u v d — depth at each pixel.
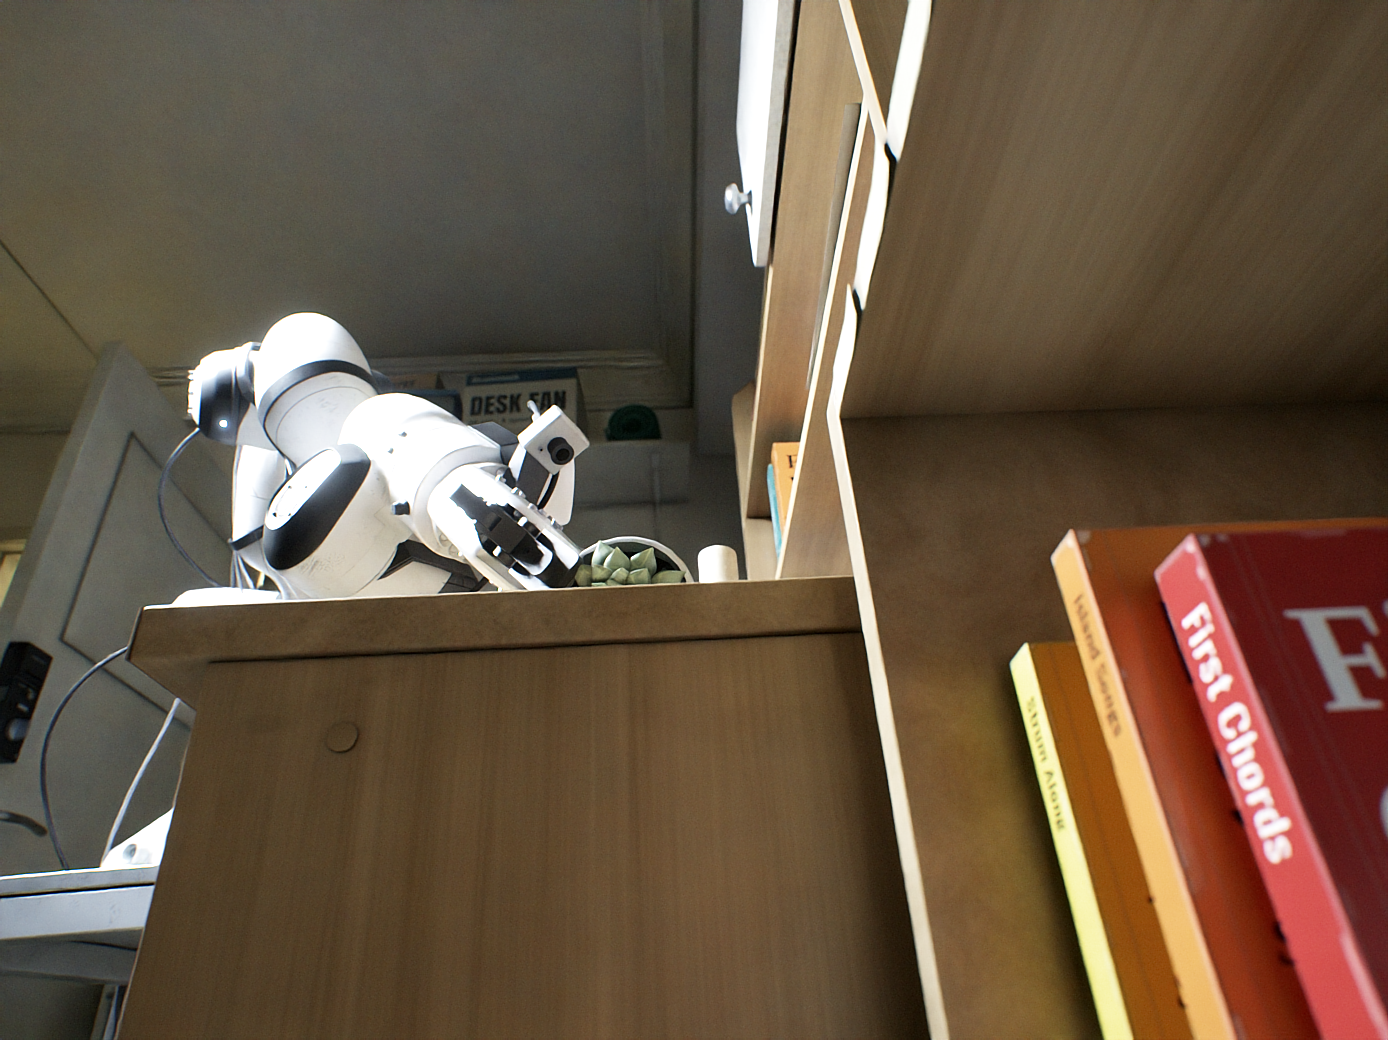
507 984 0.295
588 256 2.597
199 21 1.954
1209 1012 0.181
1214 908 0.186
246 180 2.302
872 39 0.590
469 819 0.323
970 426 0.352
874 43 0.588
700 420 2.726
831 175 0.985
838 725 0.345
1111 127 0.246
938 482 0.337
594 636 0.358
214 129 2.175
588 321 2.822
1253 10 0.220
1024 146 0.250
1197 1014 0.185
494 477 0.584
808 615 0.365
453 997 0.292
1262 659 0.186
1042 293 0.300
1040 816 0.272
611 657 0.357
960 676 0.296
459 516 0.543
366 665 0.353
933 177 0.257
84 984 1.747
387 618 0.360
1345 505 0.336
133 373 2.006
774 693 0.351
